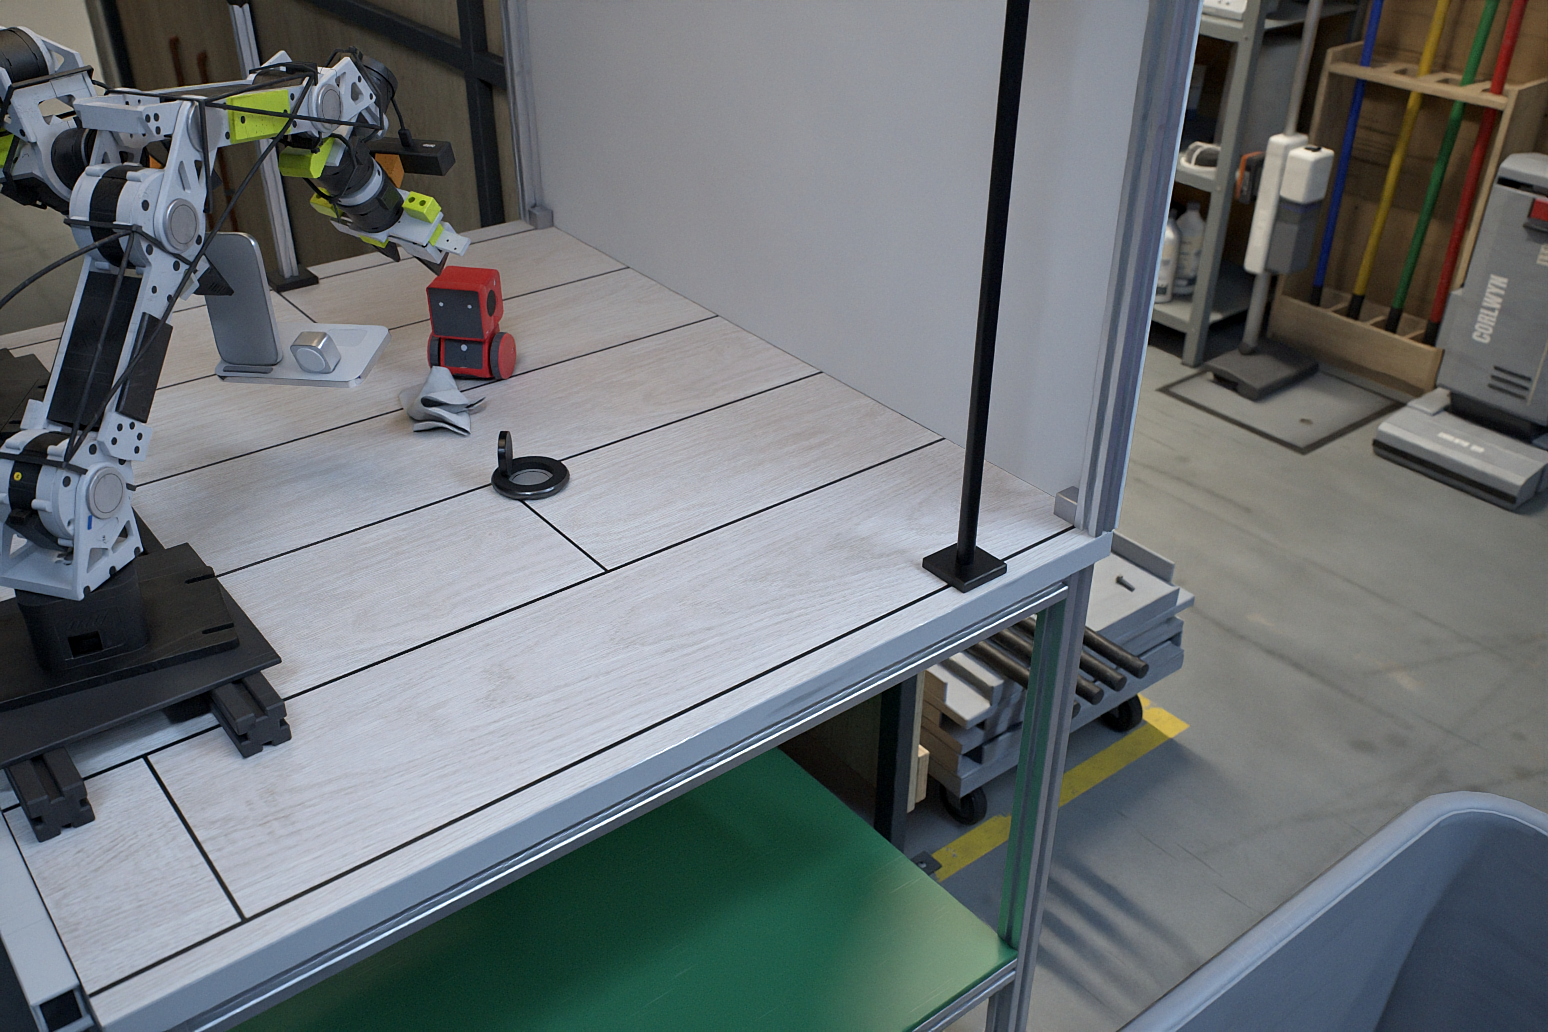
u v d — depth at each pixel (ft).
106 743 3.806
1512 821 4.091
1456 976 4.377
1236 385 11.819
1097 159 4.350
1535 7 10.643
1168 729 8.130
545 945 5.755
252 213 11.788
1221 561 9.656
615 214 6.742
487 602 4.383
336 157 4.539
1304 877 7.163
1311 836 7.412
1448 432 10.684
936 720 6.980
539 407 5.522
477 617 4.314
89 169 3.742
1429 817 4.071
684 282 6.448
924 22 4.745
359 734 3.844
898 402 5.494
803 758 7.878
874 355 5.519
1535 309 10.068
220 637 3.906
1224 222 11.636
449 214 8.720
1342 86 11.712
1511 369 10.335
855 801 7.588
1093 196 4.408
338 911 3.315
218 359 5.856
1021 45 3.683
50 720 3.651
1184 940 6.800
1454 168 11.484
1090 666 6.808
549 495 4.921
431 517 4.810
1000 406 5.043
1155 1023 3.440
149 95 3.809
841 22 5.067
